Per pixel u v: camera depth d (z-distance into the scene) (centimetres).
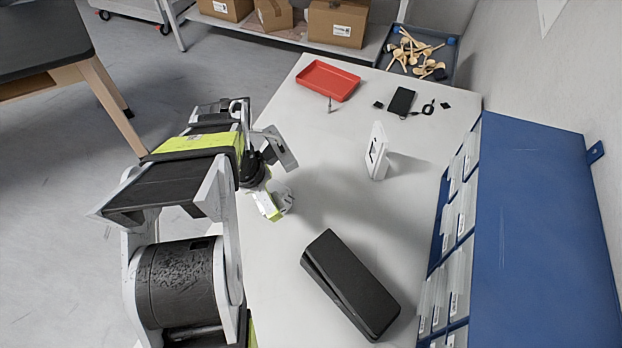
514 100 90.7
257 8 233.6
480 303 36.4
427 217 67.3
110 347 129.1
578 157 50.3
